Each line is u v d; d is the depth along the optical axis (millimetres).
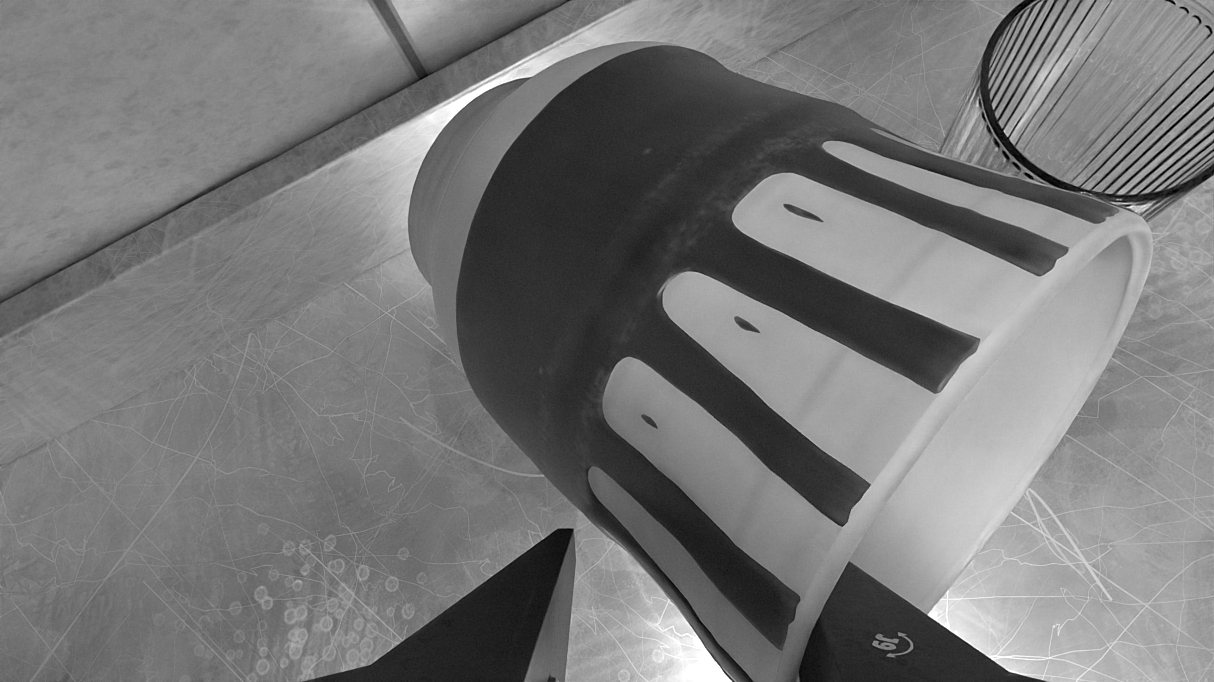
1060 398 140
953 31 415
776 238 99
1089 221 92
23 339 334
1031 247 88
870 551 149
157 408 412
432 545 379
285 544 387
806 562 87
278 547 387
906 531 150
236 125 318
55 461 410
